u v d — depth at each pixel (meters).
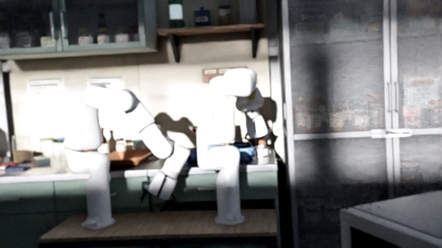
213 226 1.825
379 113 2.145
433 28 2.010
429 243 1.092
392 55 1.979
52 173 2.147
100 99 1.780
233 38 2.531
